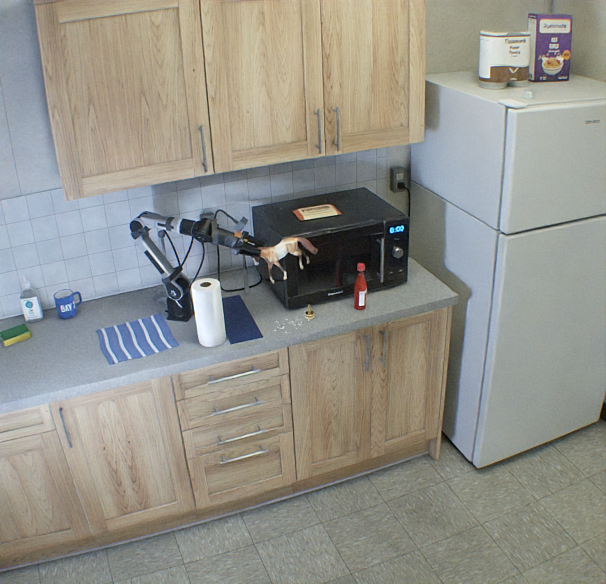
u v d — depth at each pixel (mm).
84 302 2727
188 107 2234
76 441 2330
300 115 2405
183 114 2247
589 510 2716
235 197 2793
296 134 2431
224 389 2471
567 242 2554
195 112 2251
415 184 2982
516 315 2616
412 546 2637
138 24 2057
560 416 3032
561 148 2342
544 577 2426
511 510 2769
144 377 2275
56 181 2489
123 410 2357
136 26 2058
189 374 2394
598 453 3034
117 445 2411
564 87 2555
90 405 2298
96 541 2659
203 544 2697
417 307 2586
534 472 2965
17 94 2292
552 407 2975
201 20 2120
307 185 2891
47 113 2366
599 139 2394
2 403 2115
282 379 2547
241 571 2563
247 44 2220
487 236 2536
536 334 2711
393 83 2481
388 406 2827
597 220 2569
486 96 2385
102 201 2588
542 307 2656
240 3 2147
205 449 2558
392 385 2782
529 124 2243
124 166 2248
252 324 2505
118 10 2006
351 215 2631
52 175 2473
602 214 2595
